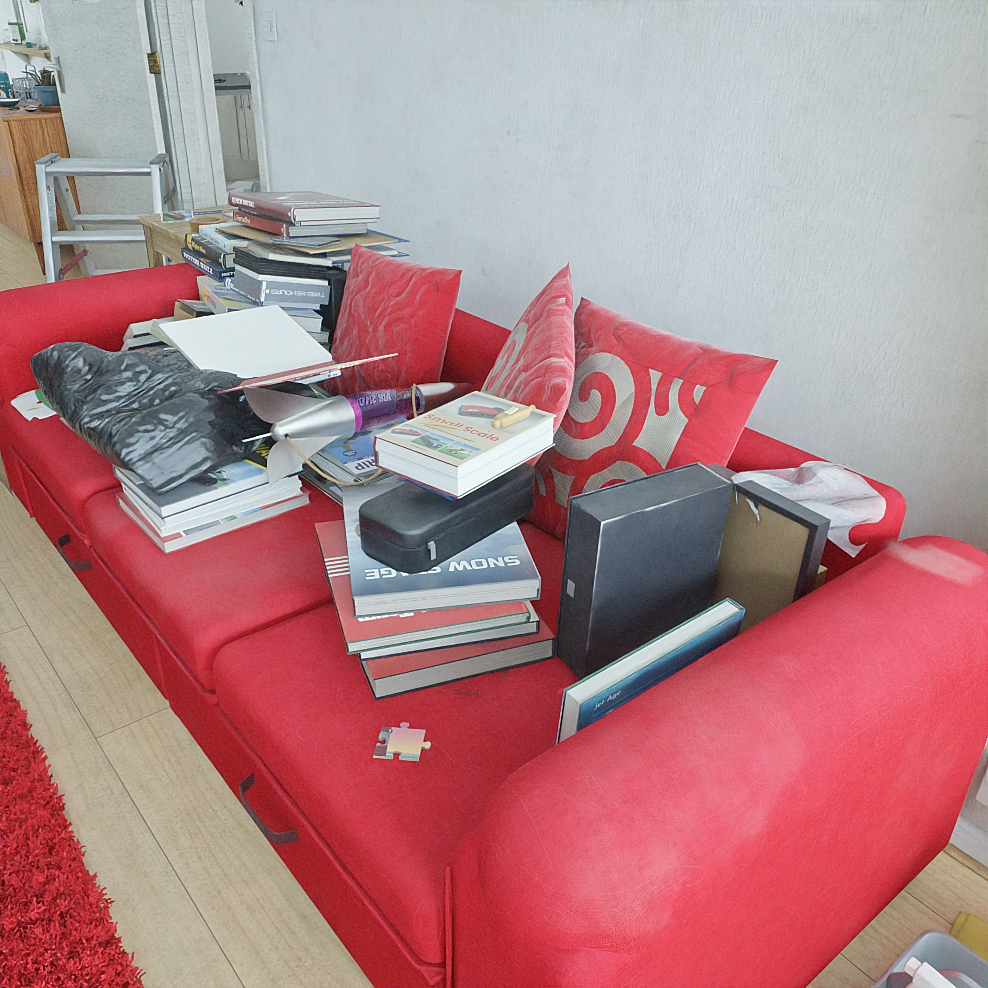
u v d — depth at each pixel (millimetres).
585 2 1974
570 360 1583
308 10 2816
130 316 2418
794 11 1619
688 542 1344
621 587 1310
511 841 897
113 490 1869
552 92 2125
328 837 1231
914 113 1511
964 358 1563
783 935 1161
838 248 1684
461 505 1388
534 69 2149
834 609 1182
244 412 1854
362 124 2768
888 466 1734
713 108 1804
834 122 1621
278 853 1524
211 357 1875
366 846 1133
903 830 1336
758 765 973
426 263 2718
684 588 1391
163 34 3710
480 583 1336
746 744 980
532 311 1746
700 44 1785
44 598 2264
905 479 1714
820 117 1638
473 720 1298
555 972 863
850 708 1065
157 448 1674
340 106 2833
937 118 1485
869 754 1092
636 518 1259
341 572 1428
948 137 1480
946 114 1473
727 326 1931
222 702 1443
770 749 989
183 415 1715
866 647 1124
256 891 1544
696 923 950
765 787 970
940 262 1548
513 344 1751
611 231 2108
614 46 1948
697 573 1391
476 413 1461
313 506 1821
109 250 4440
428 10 2381
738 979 1113
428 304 2049
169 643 1645
